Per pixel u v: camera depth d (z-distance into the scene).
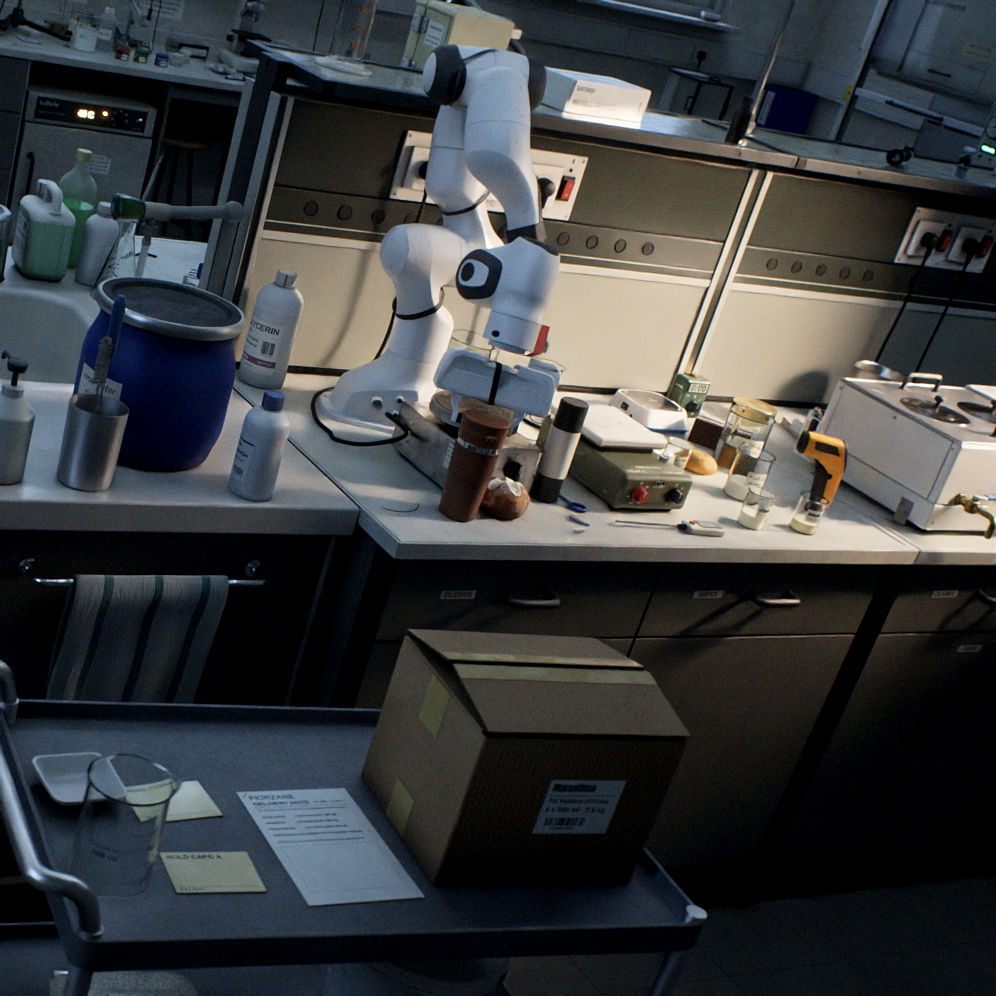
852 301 3.779
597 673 1.884
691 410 3.563
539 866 1.868
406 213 3.187
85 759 1.882
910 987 3.378
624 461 2.963
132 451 2.604
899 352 3.932
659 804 1.877
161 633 2.586
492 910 1.816
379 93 2.926
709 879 3.543
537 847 1.852
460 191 2.920
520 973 3.129
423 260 2.924
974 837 3.754
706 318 3.629
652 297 3.542
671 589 2.937
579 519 2.842
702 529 2.917
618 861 1.904
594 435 2.978
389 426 3.064
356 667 2.724
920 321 3.908
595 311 3.498
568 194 3.296
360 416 3.071
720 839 3.367
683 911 1.887
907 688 3.368
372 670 2.742
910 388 3.431
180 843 1.801
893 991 3.351
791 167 3.387
